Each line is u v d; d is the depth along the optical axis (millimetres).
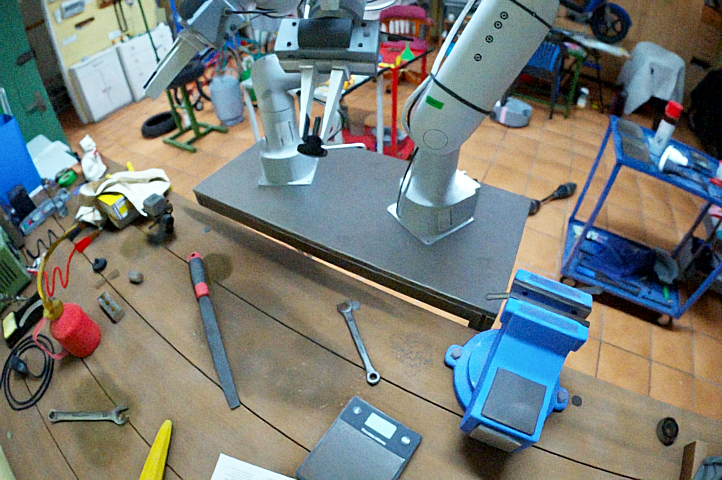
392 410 412
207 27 363
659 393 1130
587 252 1592
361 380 444
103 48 3389
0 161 761
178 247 634
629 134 1233
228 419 399
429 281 560
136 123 3348
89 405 387
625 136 1156
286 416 407
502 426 303
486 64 330
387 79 3775
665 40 3074
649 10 2964
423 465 358
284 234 681
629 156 1038
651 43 3106
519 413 306
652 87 2953
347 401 422
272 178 757
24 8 2943
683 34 2850
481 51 323
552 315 337
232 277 578
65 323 406
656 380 1178
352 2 384
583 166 2428
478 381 396
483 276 563
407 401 420
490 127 2865
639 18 3122
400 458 350
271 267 594
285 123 683
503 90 355
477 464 354
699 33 2680
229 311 526
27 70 1244
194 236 656
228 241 643
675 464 294
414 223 626
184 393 422
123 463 335
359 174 787
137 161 2684
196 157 2642
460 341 481
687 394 1088
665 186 2258
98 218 666
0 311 483
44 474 286
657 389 1146
